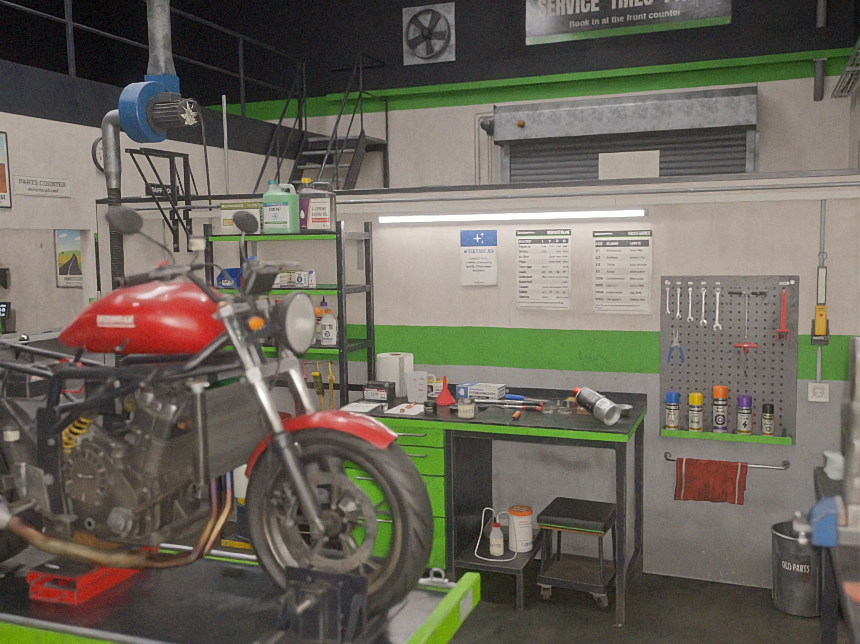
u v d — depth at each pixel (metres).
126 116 4.727
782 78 9.650
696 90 9.986
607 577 4.043
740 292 4.010
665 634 3.687
